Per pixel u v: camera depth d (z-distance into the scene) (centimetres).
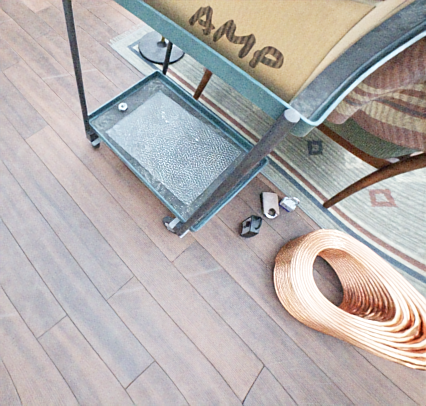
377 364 87.7
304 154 120.2
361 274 89.3
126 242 103.6
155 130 106.2
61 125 127.7
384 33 45.4
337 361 86.7
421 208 109.1
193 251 102.1
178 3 41.6
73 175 116.1
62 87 138.2
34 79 140.6
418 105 61.3
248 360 85.4
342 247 88.6
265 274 97.9
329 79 40.9
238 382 83.0
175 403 80.6
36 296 95.0
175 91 115.0
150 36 151.5
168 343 88.2
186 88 137.2
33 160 119.4
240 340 88.1
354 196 110.8
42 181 114.9
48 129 126.7
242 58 38.7
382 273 85.4
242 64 39.3
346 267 92.9
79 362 85.5
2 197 111.7
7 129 126.7
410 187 113.0
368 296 87.7
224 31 38.3
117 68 144.1
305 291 82.6
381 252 100.8
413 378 87.7
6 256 101.2
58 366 84.9
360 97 63.4
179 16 43.1
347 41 33.3
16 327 90.2
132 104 111.9
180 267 99.5
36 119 129.3
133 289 96.2
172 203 92.8
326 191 112.0
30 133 125.7
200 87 123.2
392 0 27.8
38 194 112.3
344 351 87.9
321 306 80.6
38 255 101.4
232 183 51.2
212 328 90.1
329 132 95.3
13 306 93.3
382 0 25.0
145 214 108.4
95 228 105.9
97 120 108.3
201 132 105.7
